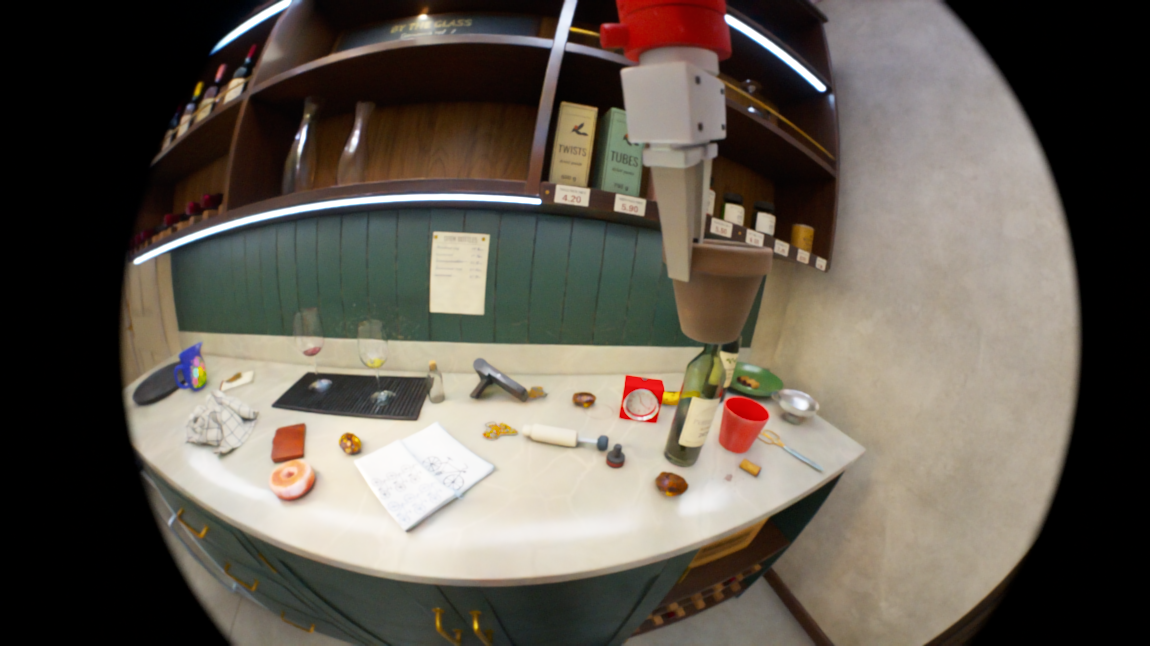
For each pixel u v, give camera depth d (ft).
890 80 1.133
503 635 1.134
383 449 1.256
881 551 1.487
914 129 1.166
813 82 1.606
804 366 3.145
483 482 1.316
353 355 2.051
